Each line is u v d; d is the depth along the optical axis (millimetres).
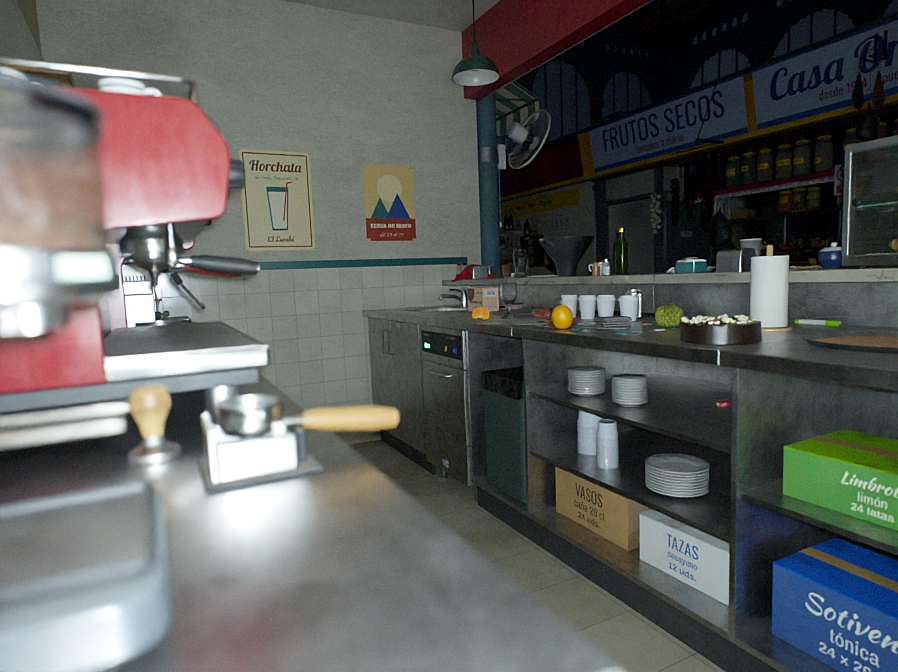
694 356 1467
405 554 431
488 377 2560
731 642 1535
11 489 609
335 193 3674
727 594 1623
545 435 2314
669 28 16391
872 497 1245
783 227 7154
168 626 351
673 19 15866
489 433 2599
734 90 5864
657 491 1762
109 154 735
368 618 351
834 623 1342
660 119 6736
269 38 3420
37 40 2844
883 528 1226
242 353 844
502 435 2499
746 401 1437
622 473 1984
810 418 1567
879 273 1606
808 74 5219
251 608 367
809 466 1361
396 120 3822
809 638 1401
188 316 3336
